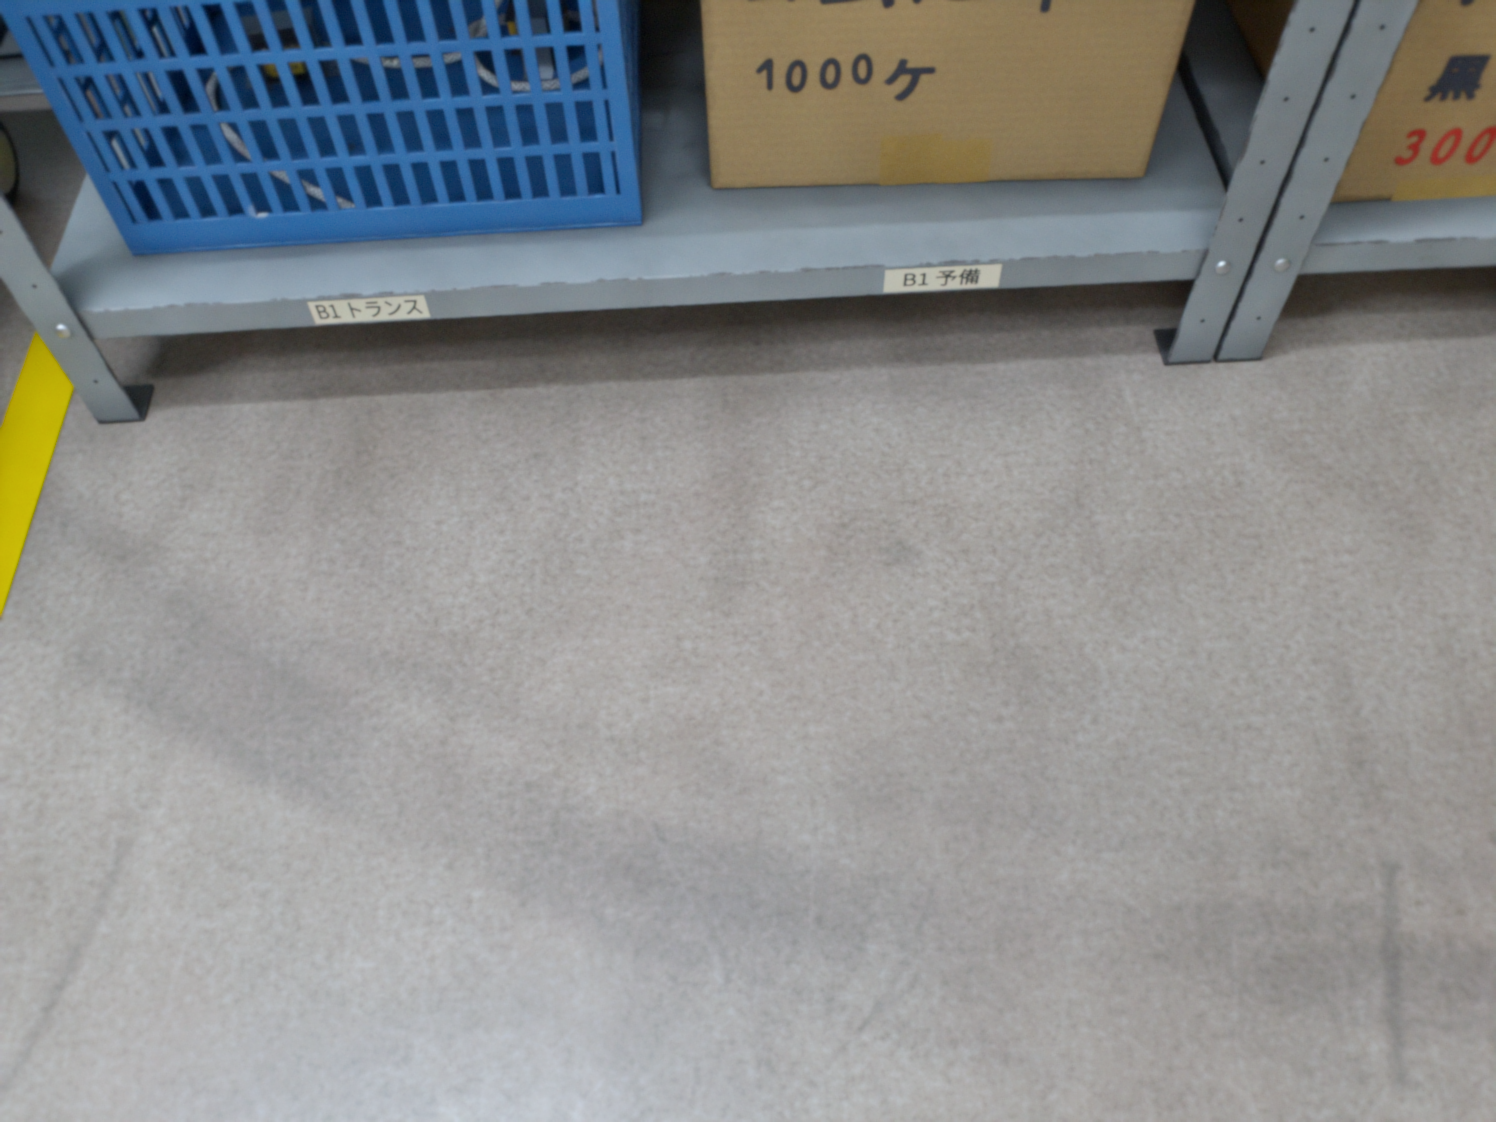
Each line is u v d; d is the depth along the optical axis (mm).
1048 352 1031
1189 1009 742
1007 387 1012
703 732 851
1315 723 842
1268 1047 729
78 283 935
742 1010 750
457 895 793
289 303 923
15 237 855
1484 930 762
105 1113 726
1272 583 904
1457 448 966
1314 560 913
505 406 1015
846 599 906
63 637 906
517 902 790
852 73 886
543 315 1070
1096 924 772
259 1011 756
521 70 1055
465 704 868
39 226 1152
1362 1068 721
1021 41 867
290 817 825
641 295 934
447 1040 744
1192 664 869
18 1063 742
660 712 860
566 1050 740
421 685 877
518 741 851
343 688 877
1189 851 796
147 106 843
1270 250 920
